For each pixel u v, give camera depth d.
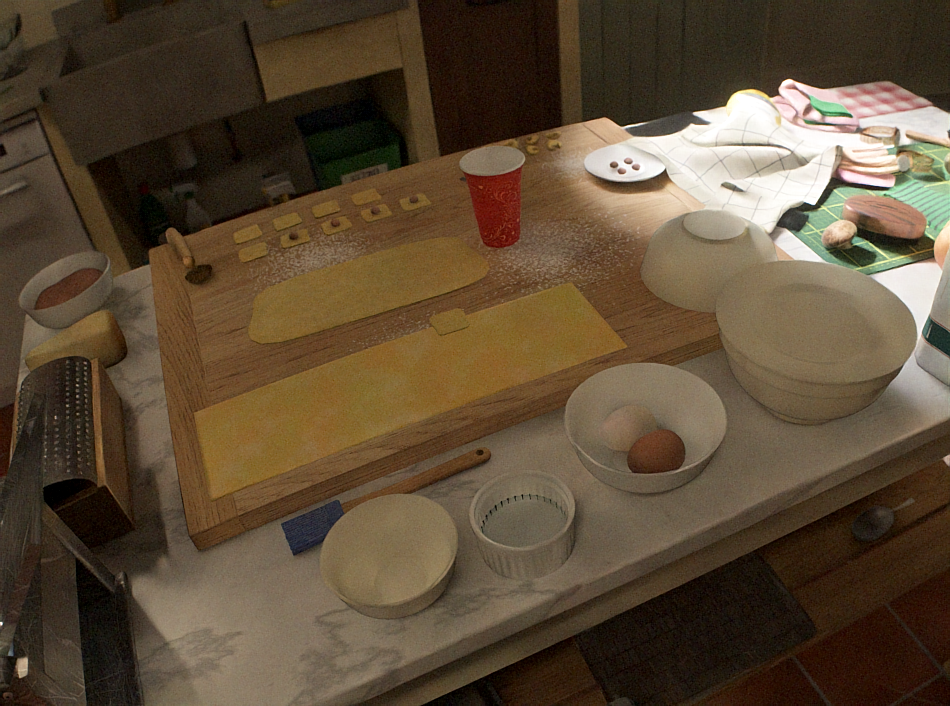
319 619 0.634
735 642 1.382
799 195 1.086
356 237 0.981
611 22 2.369
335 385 0.787
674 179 1.071
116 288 0.967
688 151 1.135
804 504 0.913
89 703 0.564
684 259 0.855
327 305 0.877
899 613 1.651
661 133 1.215
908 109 1.347
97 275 0.924
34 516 0.423
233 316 0.872
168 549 0.678
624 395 0.768
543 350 0.822
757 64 2.751
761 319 0.754
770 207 1.063
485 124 2.274
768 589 1.455
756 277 0.785
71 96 1.576
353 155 2.438
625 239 0.970
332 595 0.649
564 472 0.743
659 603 1.434
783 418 0.790
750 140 1.134
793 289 0.785
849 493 0.954
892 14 3.135
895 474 0.985
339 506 0.699
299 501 0.703
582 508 0.714
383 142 2.446
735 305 0.754
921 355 0.833
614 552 0.682
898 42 3.248
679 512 0.712
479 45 2.085
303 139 2.406
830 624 1.408
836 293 0.781
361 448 0.729
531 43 2.162
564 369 0.803
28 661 0.422
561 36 2.184
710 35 2.572
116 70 1.599
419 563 0.664
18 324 1.892
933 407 0.808
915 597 1.677
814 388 0.689
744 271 0.786
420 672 0.628
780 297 0.779
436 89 2.116
